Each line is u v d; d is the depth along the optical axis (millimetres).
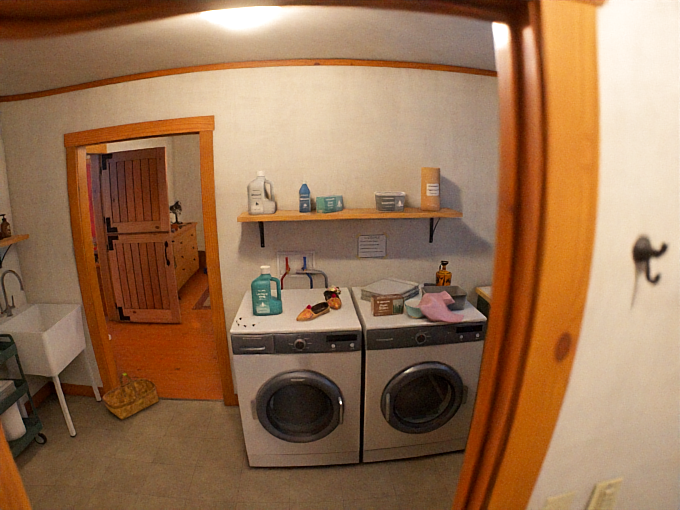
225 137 2478
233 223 2612
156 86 2350
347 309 2290
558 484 590
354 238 2704
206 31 1685
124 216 4144
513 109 470
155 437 2435
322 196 2450
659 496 639
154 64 2155
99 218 4163
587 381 533
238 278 2700
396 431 2232
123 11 398
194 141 6652
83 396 2802
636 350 533
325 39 1969
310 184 2597
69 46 1521
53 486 1824
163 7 403
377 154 2587
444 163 2636
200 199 6898
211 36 1774
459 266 2816
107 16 396
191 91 2385
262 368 2060
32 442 2153
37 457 2027
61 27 395
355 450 2242
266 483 2101
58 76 1979
